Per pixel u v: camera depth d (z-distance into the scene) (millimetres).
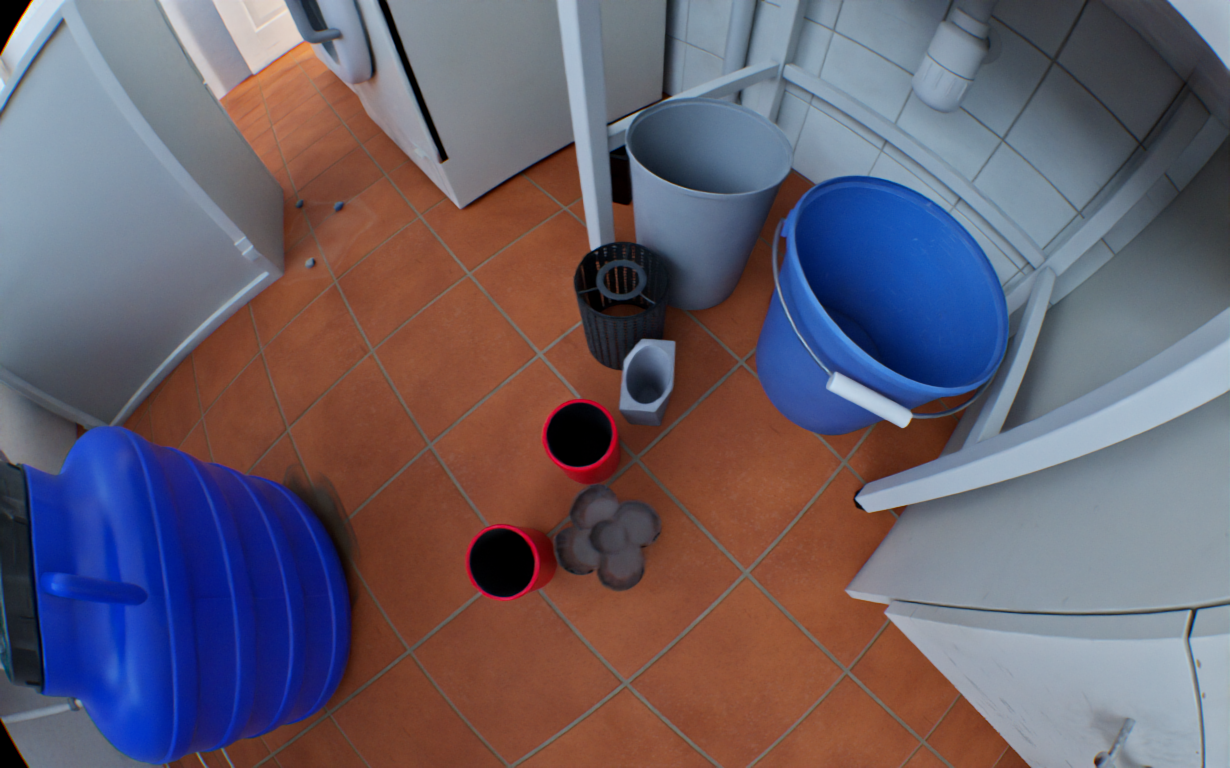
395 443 548
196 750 151
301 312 635
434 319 621
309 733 375
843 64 502
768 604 474
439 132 537
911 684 420
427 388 579
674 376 585
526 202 709
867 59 465
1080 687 133
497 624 464
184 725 137
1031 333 364
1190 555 77
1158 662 68
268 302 645
